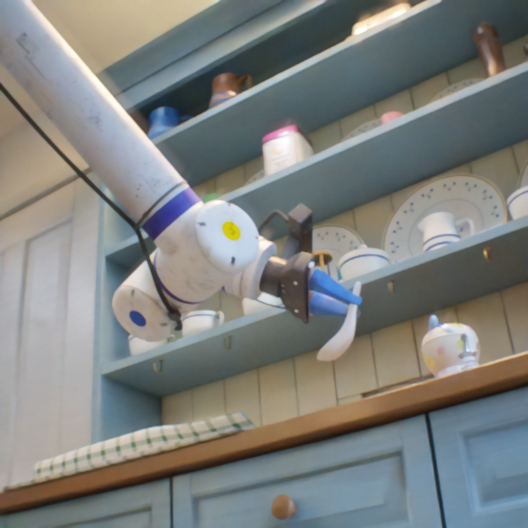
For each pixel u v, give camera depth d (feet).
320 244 5.770
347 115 6.108
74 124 3.413
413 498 3.167
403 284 4.681
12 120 9.034
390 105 5.907
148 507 3.953
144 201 3.426
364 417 3.351
